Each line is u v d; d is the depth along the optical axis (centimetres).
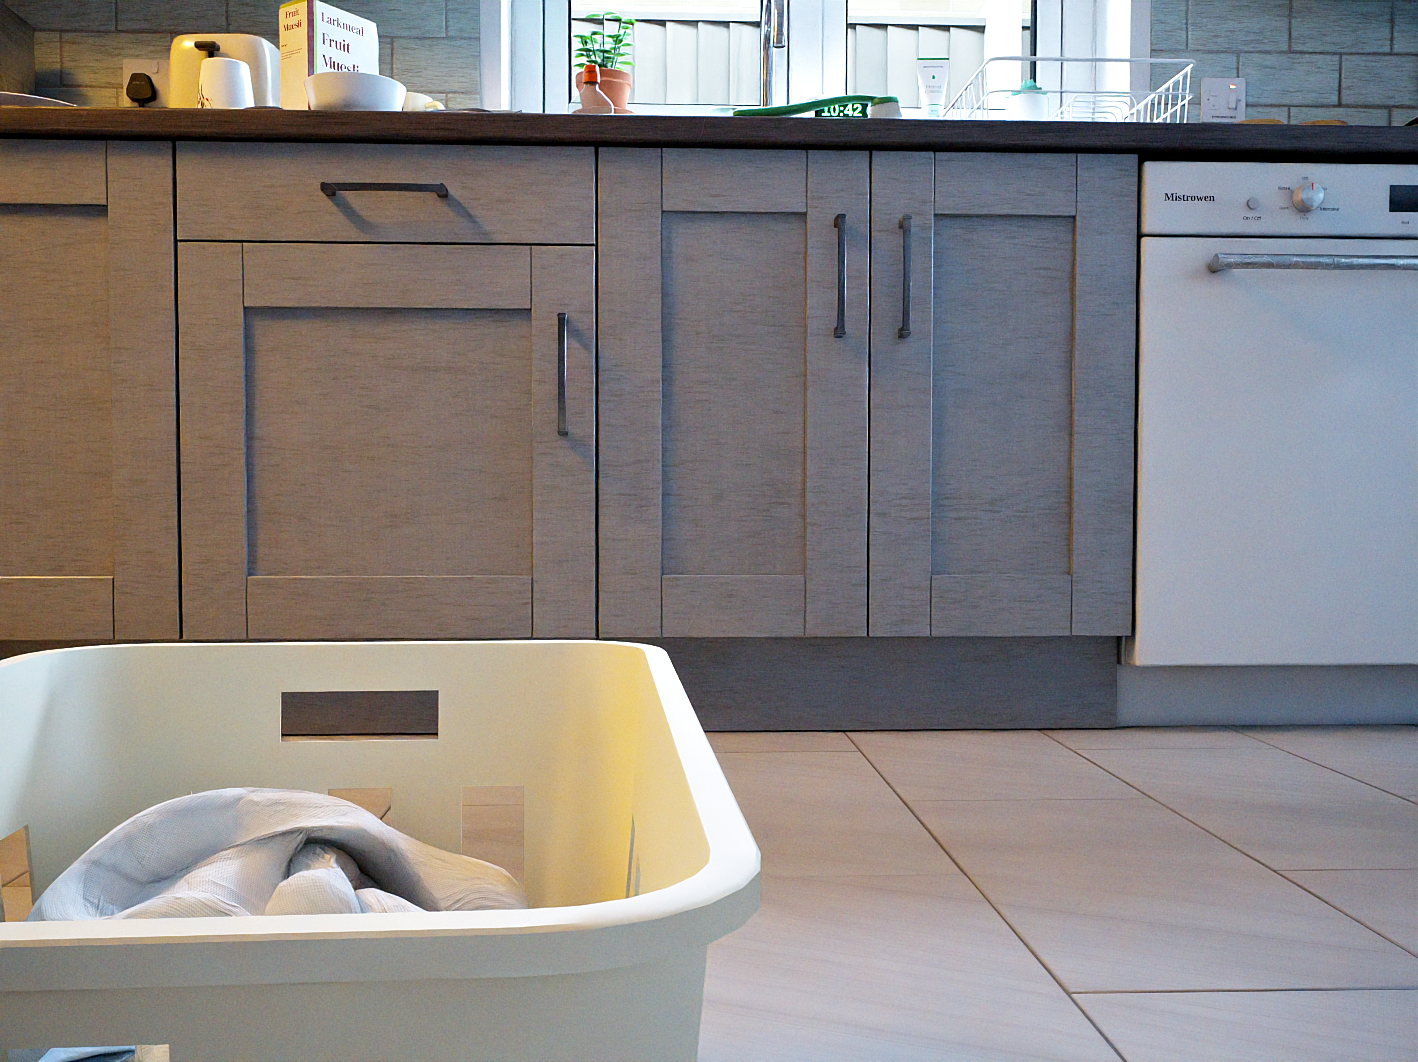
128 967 29.2
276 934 29.6
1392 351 197.9
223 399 190.4
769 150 192.7
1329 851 135.7
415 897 73.0
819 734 200.4
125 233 188.8
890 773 172.9
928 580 196.2
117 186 188.5
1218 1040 88.9
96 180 188.4
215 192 189.2
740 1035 89.7
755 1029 90.7
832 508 195.1
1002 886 123.4
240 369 190.3
